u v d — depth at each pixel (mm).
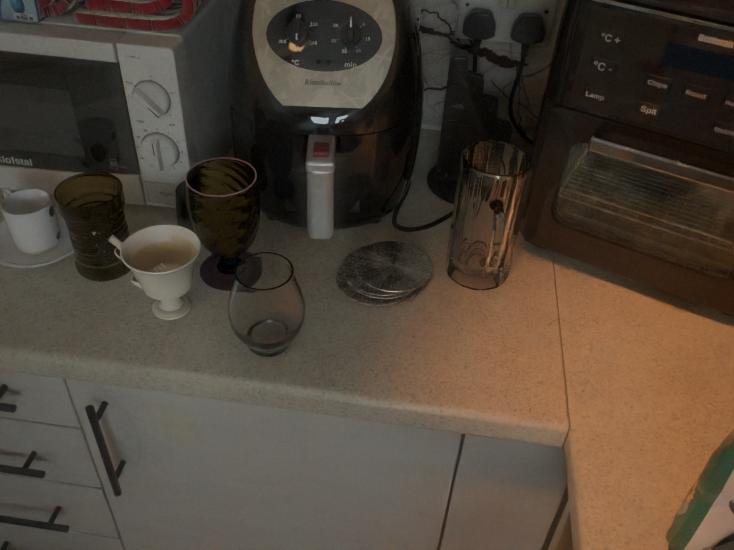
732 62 706
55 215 921
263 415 876
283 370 802
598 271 962
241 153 934
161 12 886
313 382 791
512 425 769
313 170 833
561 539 905
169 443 943
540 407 778
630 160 780
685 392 804
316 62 842
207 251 957
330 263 949
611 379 814
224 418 891
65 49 865
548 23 1092
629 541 662
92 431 949
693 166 752
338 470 930
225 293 895
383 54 845
